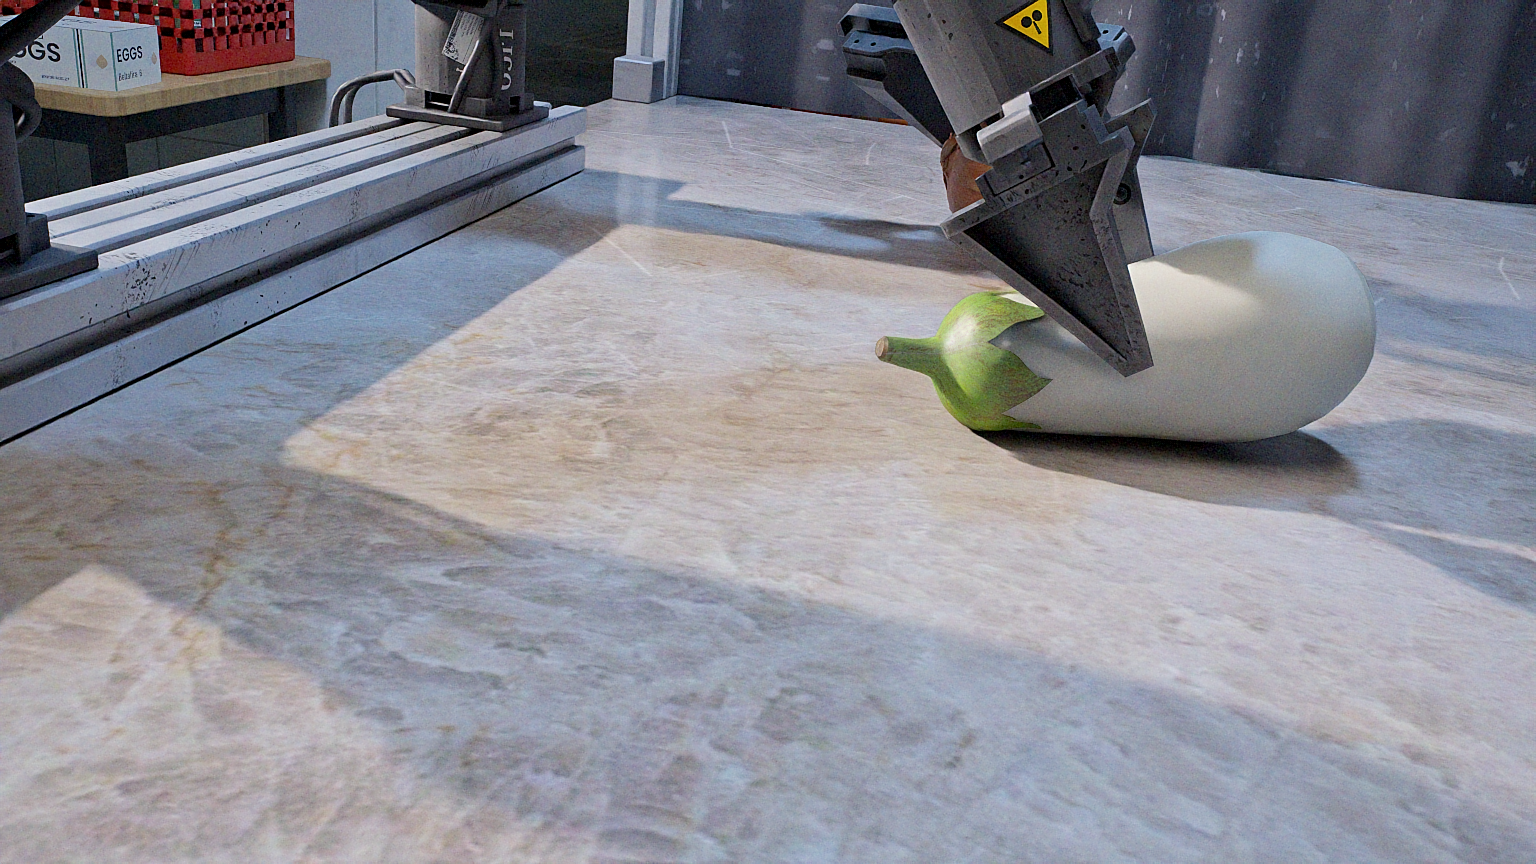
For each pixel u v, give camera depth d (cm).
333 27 194.3
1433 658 33.1
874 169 91.8
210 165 54.2
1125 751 27.9
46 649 27.4
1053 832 25.1
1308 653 32.7
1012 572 35.3
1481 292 74.0
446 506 35.6
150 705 26.0
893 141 104.7
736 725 27.3
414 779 24.7
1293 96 108.8
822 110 116.5
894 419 45.4
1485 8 101.2
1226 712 29.7
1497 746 29.5
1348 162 109.1
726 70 118.4
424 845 23.0
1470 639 34.3
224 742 25.1
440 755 25.4
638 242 65.3
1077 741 28.0
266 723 25.8
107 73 150.5
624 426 42.3
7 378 36.8
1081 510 39.6
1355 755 28.6
